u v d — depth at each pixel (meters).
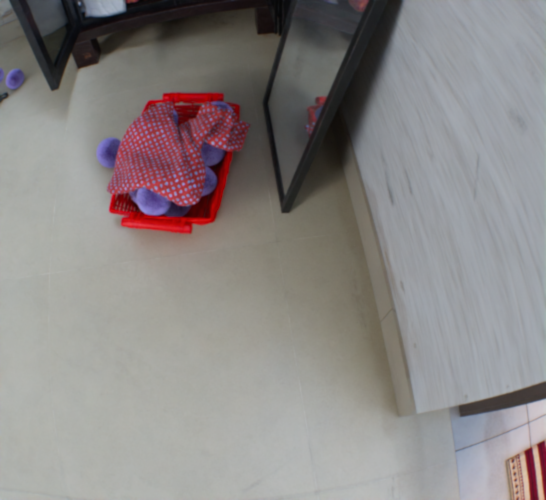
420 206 0.681
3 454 0.830
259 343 0.972
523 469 0.813
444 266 0.617
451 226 0.576
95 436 0.876
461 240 0.550
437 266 0.644
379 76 0.760
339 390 0.929
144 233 1.079
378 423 0.897
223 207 1.107
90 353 0.956
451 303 0.605
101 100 1.269
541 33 0.280
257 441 0.884
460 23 0.423
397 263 0.840
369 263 1.025
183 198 0.957
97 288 1.021
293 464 0.863
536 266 0.378
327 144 1.186
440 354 0.663
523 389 0.618
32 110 1.272
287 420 0.903
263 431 0.893
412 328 0.792
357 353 0.961
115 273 1.037
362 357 0.958
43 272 1.036
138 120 1.023
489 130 0.430
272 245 1.066
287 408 0.914
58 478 0.822
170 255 1.056
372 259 0.993
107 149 1.094
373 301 1.009
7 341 0.958
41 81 1.332
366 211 0.988
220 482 0.845
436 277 0.653
